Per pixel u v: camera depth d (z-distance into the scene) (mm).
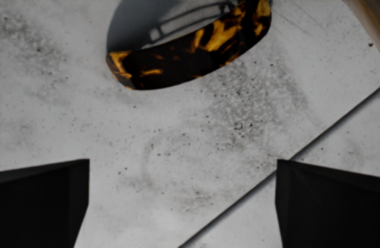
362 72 303
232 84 289
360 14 153
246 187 324
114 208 311
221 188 320
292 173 87
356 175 75
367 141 327
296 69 293
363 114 316
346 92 307
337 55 294
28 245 69
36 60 261
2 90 264
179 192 315
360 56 298
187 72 249
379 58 301
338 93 306
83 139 286
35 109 272
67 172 82
